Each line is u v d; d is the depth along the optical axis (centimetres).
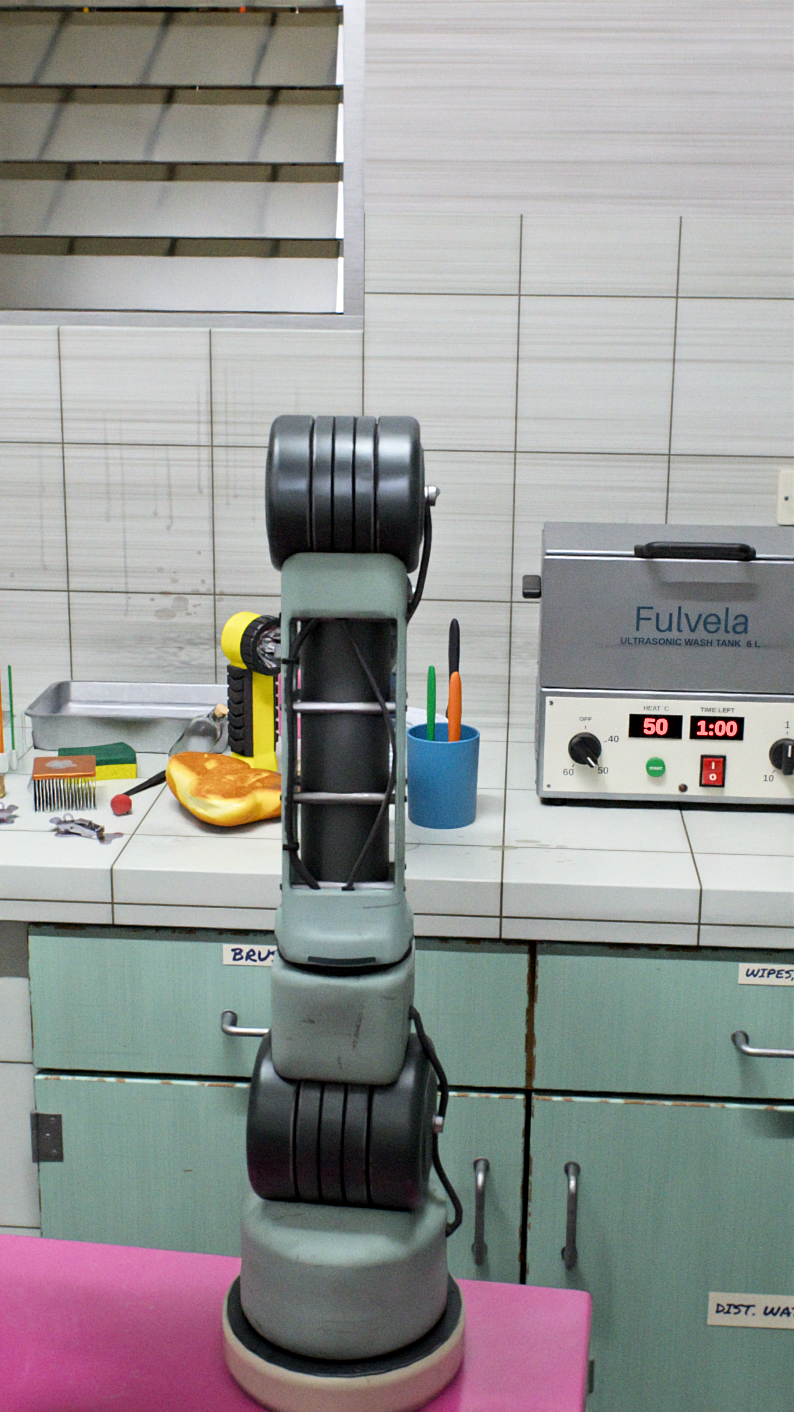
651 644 190.6
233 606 232.3
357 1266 124.5
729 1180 181.3
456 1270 186.1
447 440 225.0
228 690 201.0
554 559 189.0
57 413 227.5
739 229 216.1
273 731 202.6
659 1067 178.7
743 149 214.0
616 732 193.2
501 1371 132.3
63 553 232.1
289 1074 124.6
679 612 189.4
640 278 218.3
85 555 232.0
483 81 214.1
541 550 205.4
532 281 219.3
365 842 122.4
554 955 176.4
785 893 172.3
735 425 222.0
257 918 176.7
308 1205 126.6
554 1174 182.5
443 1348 128.8
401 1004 122.9
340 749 121.0
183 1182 185.6
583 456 224.3
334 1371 125.5
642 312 219.3
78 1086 183.6
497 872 176.0
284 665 119.7
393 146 216.7
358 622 119.9
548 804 197.6
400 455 116.6
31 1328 136.8
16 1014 184.5
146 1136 184.6
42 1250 147.4
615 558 188.7
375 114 215.9
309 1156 124.0
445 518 227.5
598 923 174.4
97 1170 186.0
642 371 221.1
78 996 181.1
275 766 203.5
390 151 216.8
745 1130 179.8
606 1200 182.8
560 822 191.5
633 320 219.7
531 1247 184.8
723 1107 179.3
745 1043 174.9
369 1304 125.4
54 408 227.3
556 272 218.8
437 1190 133.4
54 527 231.3
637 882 173.7
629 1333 186.6
